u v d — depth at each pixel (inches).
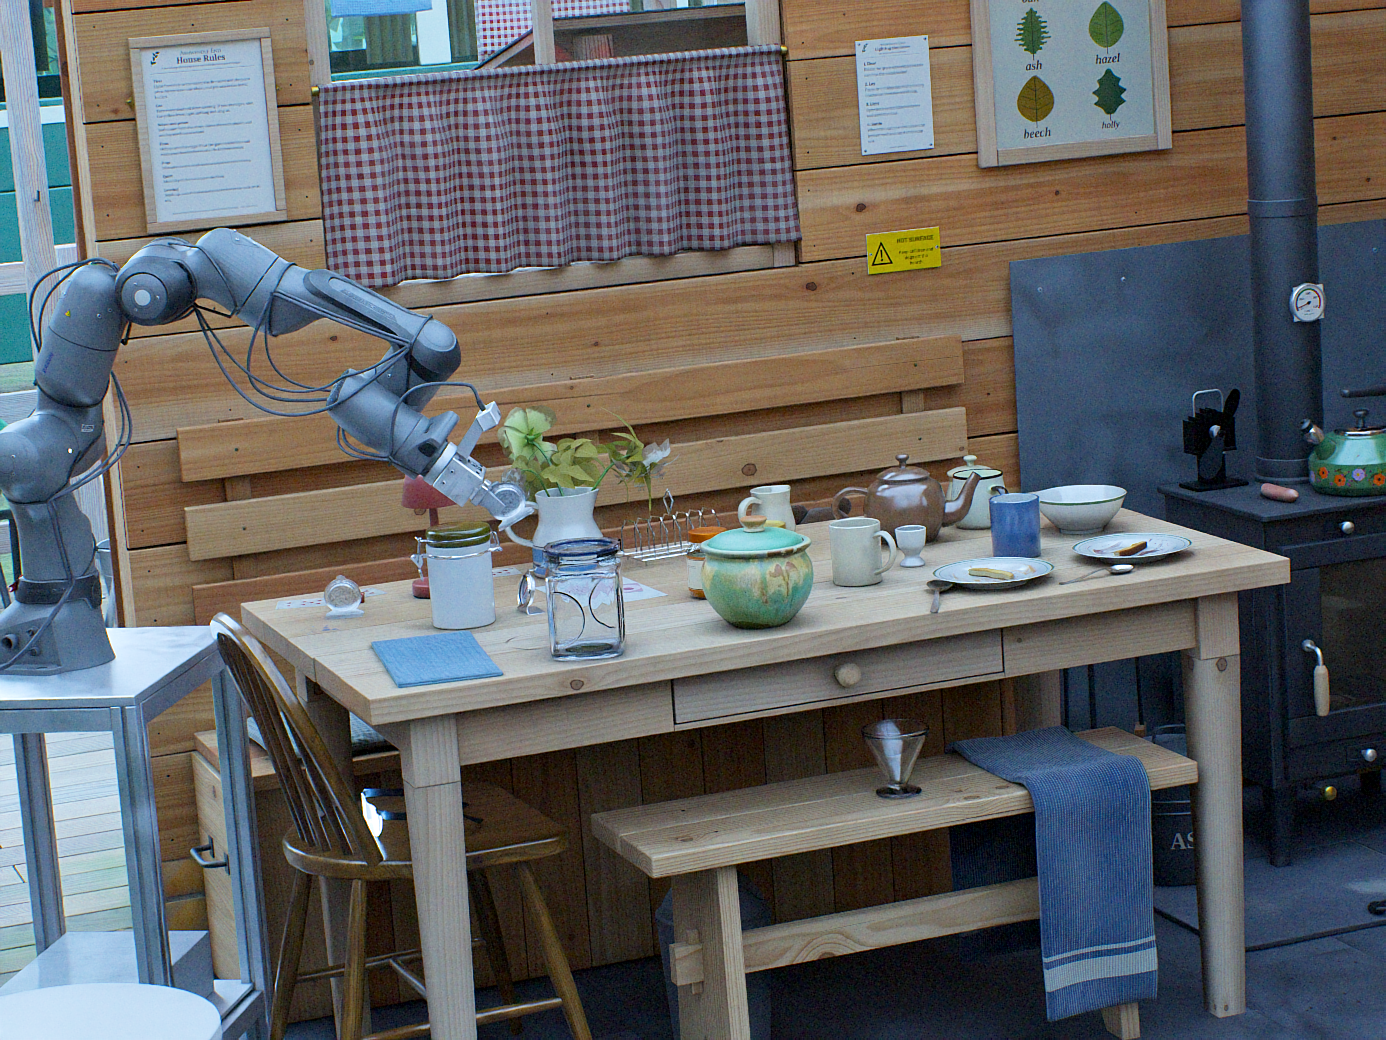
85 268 192.96
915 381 241.67
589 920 225.51
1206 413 241.50
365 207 226.44
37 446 192.54
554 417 216.80
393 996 221.20
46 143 463.82
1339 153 253.36
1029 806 199.17
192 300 190.65
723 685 192.09
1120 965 201.88
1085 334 246.41
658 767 225.68
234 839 207.76
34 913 211.49
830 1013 213.69
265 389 225.88
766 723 228.10
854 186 239.34
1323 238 252.51
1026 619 195.93
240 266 190.78
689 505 238.37
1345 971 214.67
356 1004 193.26
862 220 239.96
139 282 189.13
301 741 192.11
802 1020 212.74
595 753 223.87
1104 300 246.56
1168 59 245.84
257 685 194.40
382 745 218.40
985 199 243.24
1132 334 247.83
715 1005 197.25
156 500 224.34
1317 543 232.14
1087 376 246.98
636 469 212.19
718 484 237.28
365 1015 213.63
